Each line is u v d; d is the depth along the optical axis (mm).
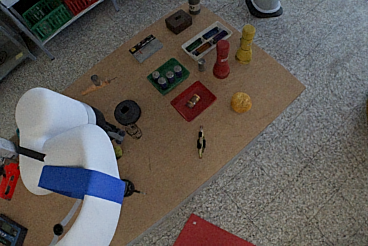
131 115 807
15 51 2093
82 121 361
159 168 761
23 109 283
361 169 1451
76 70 2037
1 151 753
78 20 2281
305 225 1384
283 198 1469
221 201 1517
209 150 762
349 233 1319
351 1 1985
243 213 1471
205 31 916
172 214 1524
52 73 2069
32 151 272
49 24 1987
